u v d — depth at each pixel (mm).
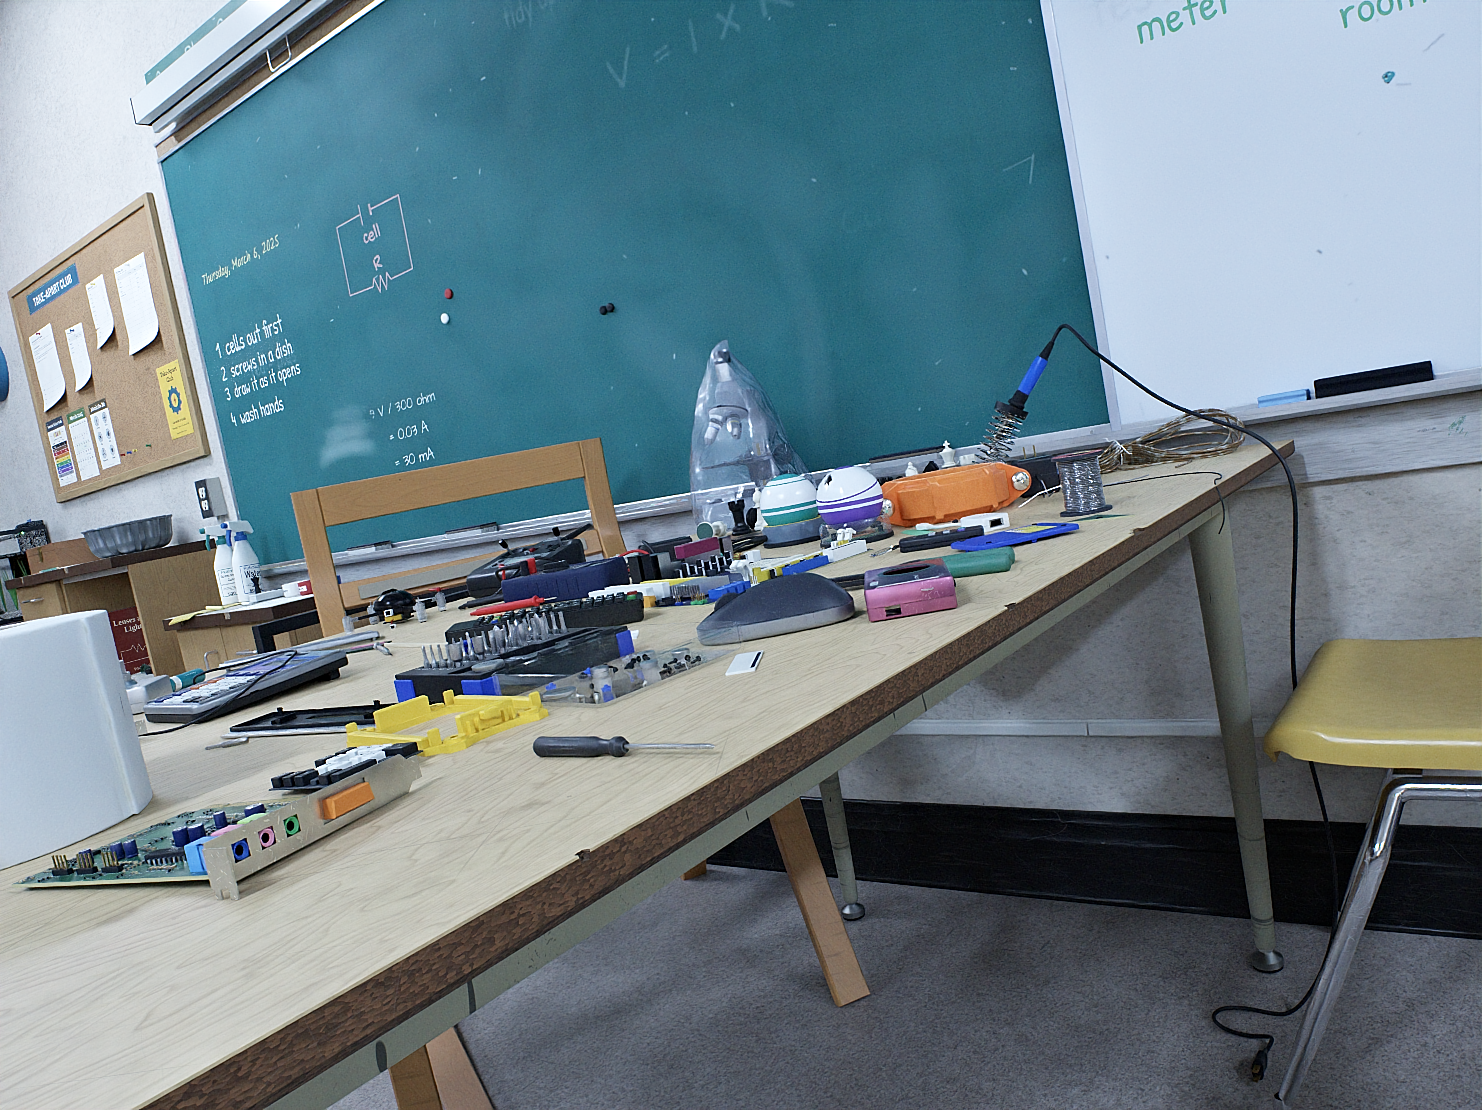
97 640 535
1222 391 1504
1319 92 1361
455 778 495
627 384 2175
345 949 317
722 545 1206
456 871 368
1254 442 1504
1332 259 1391
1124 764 1724
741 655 654
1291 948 1529
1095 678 1726
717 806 421
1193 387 1526
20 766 487
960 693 1876
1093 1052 1382
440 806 453
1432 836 1467
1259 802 1455
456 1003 390
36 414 3903
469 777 492
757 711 514
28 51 3470
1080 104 1540
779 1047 1540
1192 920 1666
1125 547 837
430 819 437
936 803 1948
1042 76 1579
